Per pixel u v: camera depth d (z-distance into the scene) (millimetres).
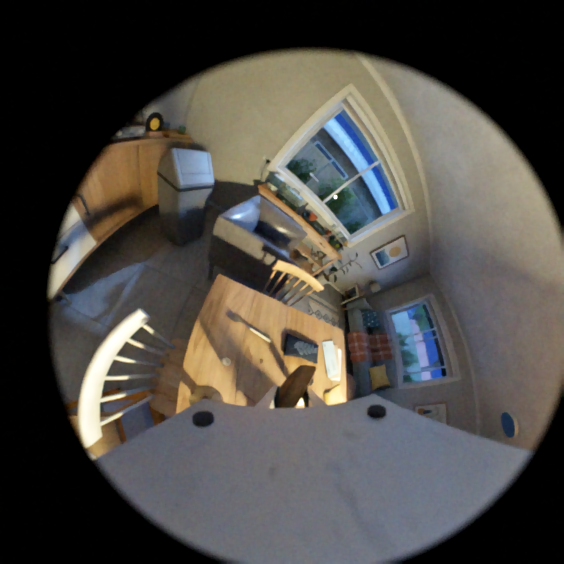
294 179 941
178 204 364
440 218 797
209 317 305
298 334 574
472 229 414
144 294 406
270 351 437
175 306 608
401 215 1125
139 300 370
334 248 1573
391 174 710
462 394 843
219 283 358
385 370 1864
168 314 551
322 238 1380
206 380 238
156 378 224
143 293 400
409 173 604
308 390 93
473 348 872
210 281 895
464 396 800
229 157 523
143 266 397
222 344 314
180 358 341
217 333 312
